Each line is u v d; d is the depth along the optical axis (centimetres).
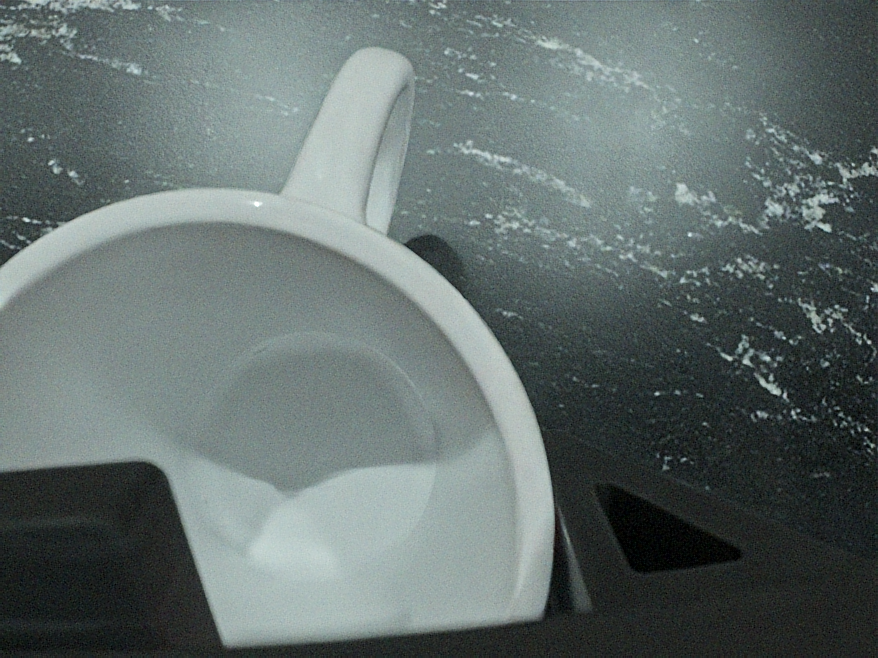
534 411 16.8
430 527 13.8
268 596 13.8
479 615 8.4
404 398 15.9
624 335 17.1
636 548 7.7
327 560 15.5
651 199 17.4
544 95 17.5
